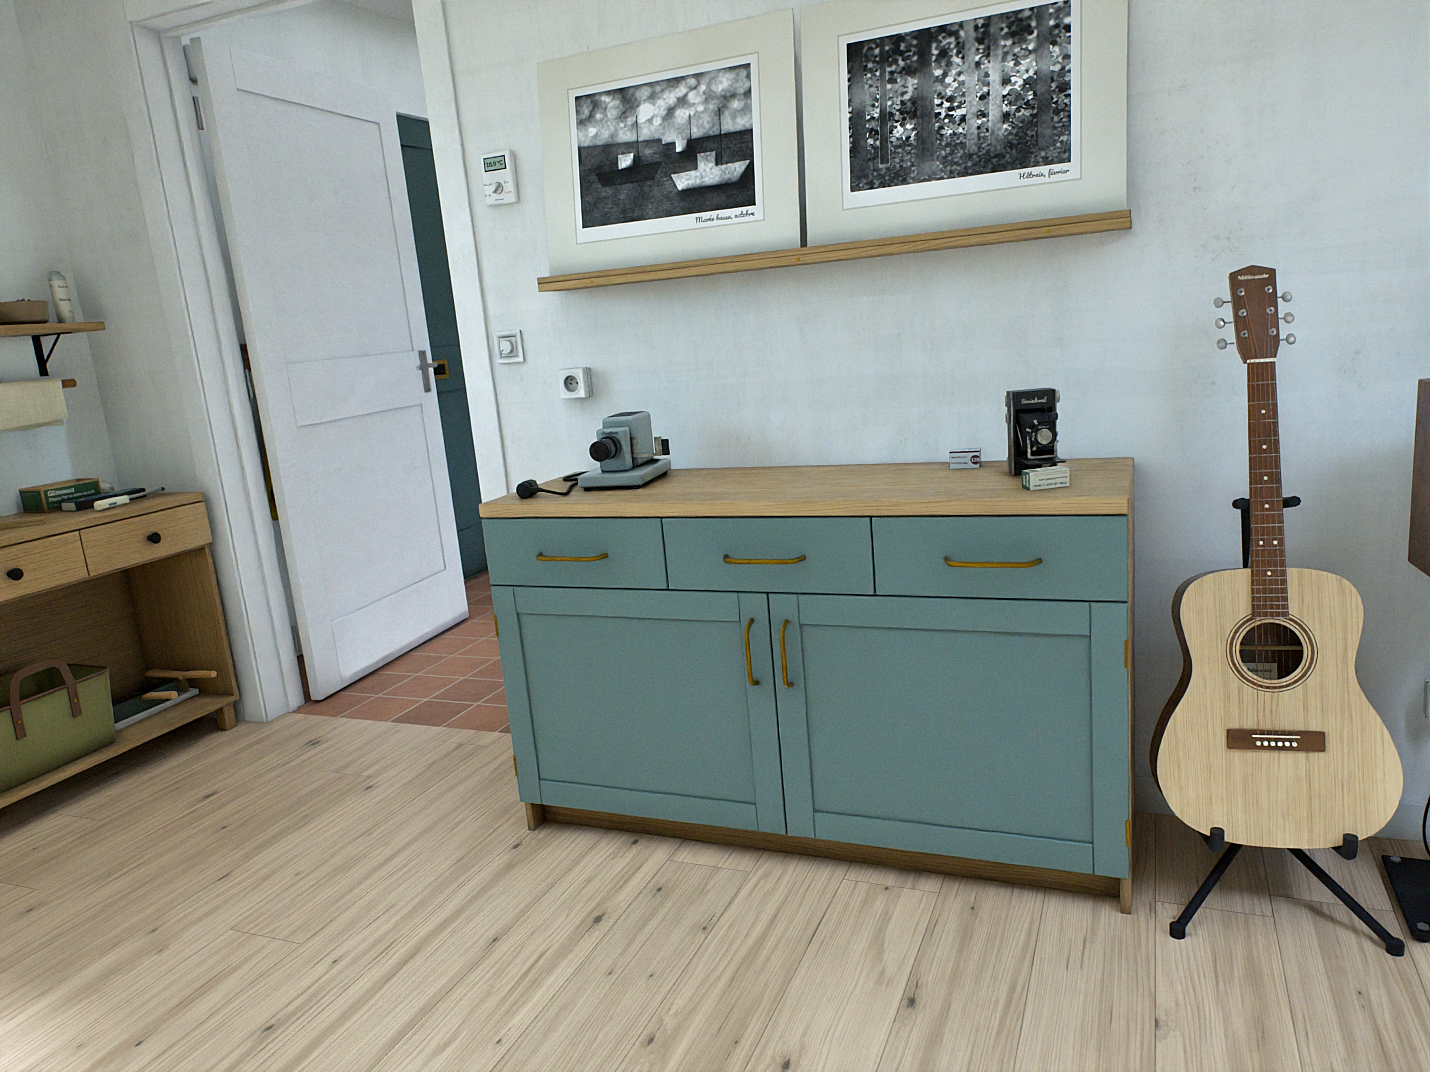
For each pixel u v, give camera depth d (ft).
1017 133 6.528
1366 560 6.427
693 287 7.745
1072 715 5.949
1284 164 6.121
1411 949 5.628
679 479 7.532
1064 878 6.413
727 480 7.290
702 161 7.383
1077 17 6.316
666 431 8.110
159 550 9.632
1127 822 5.937
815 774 6.696
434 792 8.634
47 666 8.834
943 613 6.089
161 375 10.118
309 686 11.093
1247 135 6.160
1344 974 5.475
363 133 11.983
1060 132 6.428
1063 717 5.972
